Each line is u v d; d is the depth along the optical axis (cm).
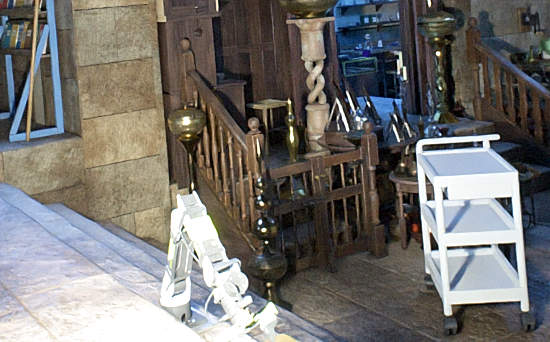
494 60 706.9
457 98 798.4
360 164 521.1
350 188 516.6
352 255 534.5
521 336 400.5
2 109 697.8
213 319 259.3
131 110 544.9
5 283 257.5
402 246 536.1
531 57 815.8
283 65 695.2
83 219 465.0
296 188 566.4
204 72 564.0
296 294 474.1
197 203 243.3
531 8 855.4
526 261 500.8
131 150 543.6
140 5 550.4
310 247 498.5
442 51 797.9
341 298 463.1
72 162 519.7
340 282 487.5
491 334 404.7
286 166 489.9
